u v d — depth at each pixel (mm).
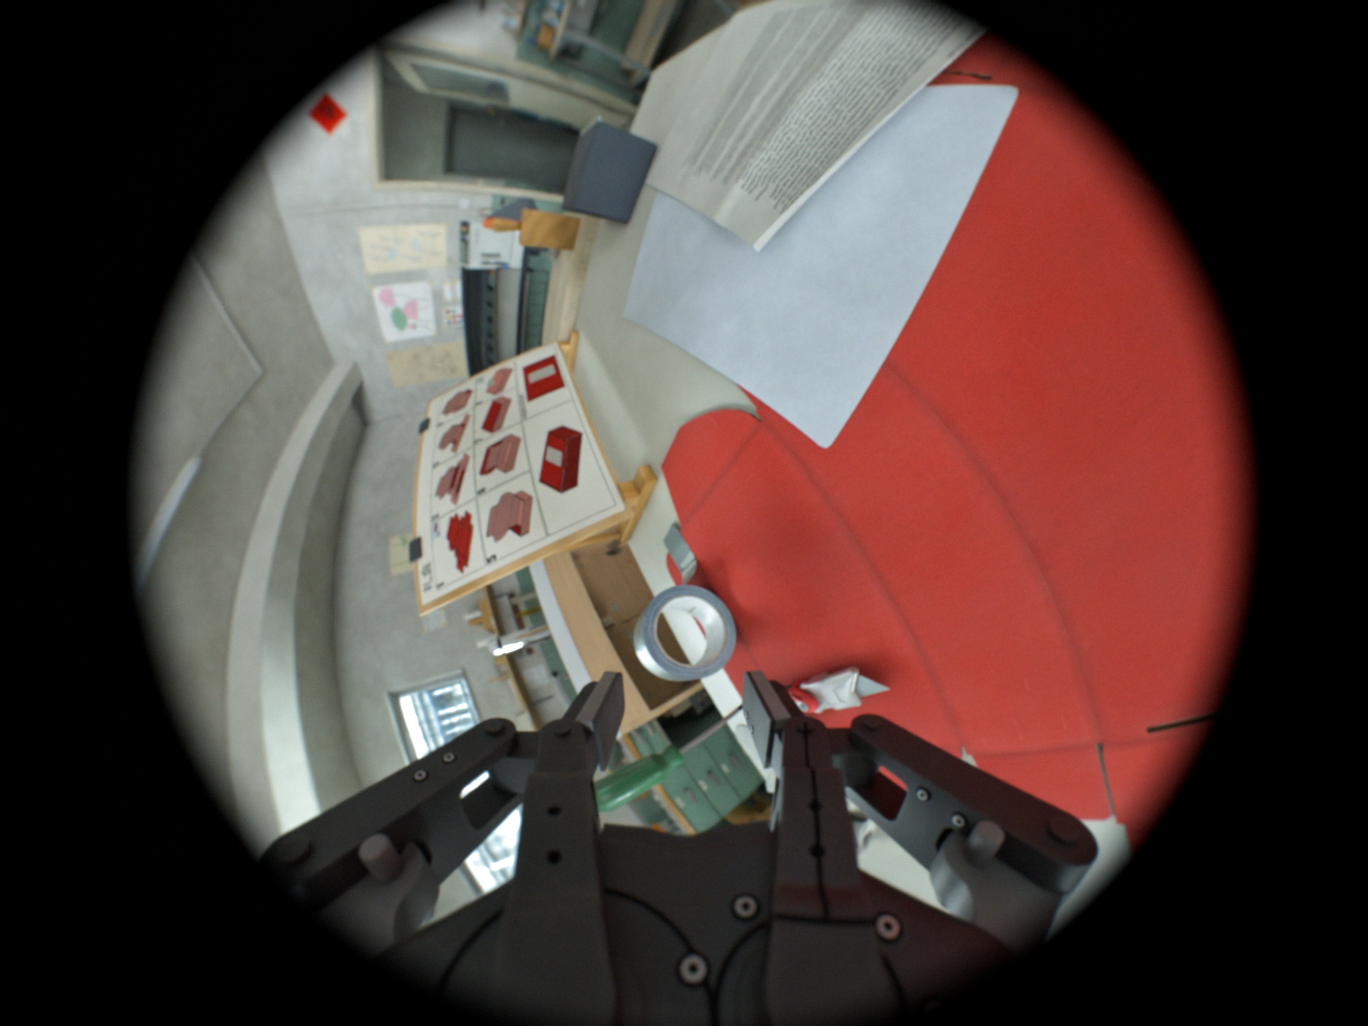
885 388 97
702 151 109
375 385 1604
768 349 141
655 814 1211
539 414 343
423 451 306
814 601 157
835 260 90
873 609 123
